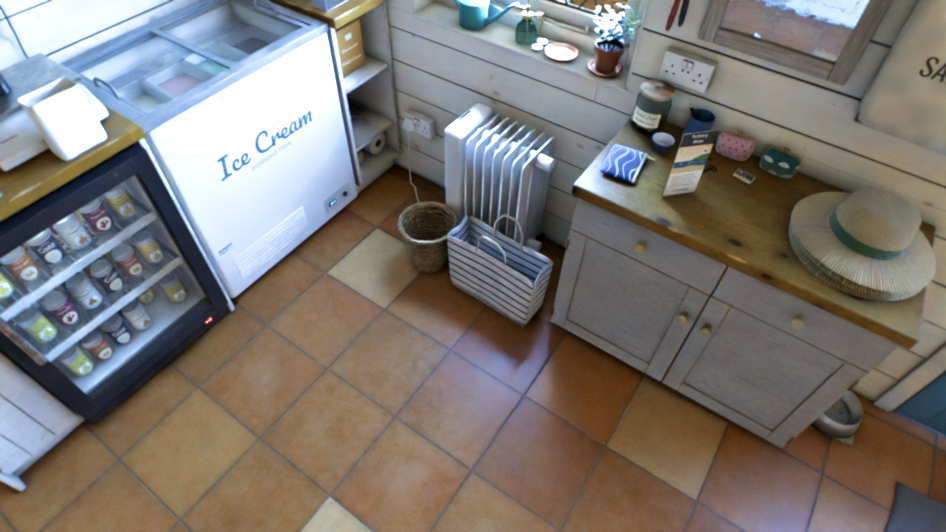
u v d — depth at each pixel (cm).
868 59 134.8
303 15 199.9
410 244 218.9
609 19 172.9
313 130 215.0
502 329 218.9
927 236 146.6
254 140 192.4
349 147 240.8
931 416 189.8
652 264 161.9
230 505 172.9
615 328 192.6
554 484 179.6
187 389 198.7
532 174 199.4
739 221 148.7
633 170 159.0
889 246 129.8
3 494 172.3
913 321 127.9
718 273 149.6
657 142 168.7
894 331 126.4
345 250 244.3
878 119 133.9
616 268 173.0
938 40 115.4
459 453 185.8
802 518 173.5
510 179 197.5
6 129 137.6
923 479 181.9
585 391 201.9
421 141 259.4
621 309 184.2
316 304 224.9
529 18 190.0
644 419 195.1
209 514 170.9
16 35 165.1
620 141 170.5
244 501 173.8
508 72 203.9
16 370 154.3
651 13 159.5
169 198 167.9
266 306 223.6
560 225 240.5
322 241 247.6
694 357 177.0
